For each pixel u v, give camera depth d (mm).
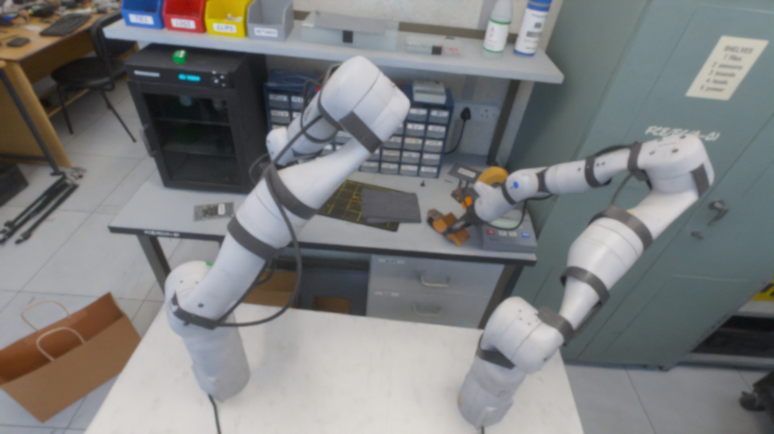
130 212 1190
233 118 1106
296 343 905
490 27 1112
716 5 831
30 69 2858
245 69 1122
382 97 499
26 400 1379
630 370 1891
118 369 1633
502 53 1207
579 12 1140
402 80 1453
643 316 1565
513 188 950
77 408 1535
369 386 845
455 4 1282
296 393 819
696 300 1491
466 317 1465
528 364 598
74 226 2260
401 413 808
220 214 1212
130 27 1071
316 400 812
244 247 555
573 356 1782
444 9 1293
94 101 3378
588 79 1059
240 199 1284
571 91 1148
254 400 800
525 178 922
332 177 540
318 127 617
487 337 649
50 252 2101
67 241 2170
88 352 1459
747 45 881
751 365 1865
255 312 957
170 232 1151
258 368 852
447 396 844
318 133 634
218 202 1263
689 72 924
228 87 1046
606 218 668
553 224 1253
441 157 1432
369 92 490
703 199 1174
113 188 2543
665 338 1666
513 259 1197
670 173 672
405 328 963
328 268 2033
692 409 1771
